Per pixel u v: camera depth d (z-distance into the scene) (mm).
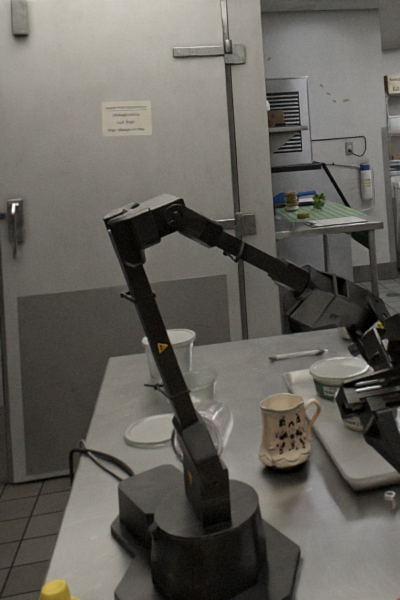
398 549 823
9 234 2806
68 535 900
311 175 5155
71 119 2902
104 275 2903
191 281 2974
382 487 966
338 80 6066
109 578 805
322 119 6021
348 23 6107
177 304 2958
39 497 2699
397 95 9045
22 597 2105
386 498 913
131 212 748
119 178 2932
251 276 3075
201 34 3030
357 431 1141
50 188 2873
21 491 2756
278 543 836
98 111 2926
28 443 2812
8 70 2859
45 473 2822
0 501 2689
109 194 2921
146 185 2954
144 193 2951
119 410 1307
